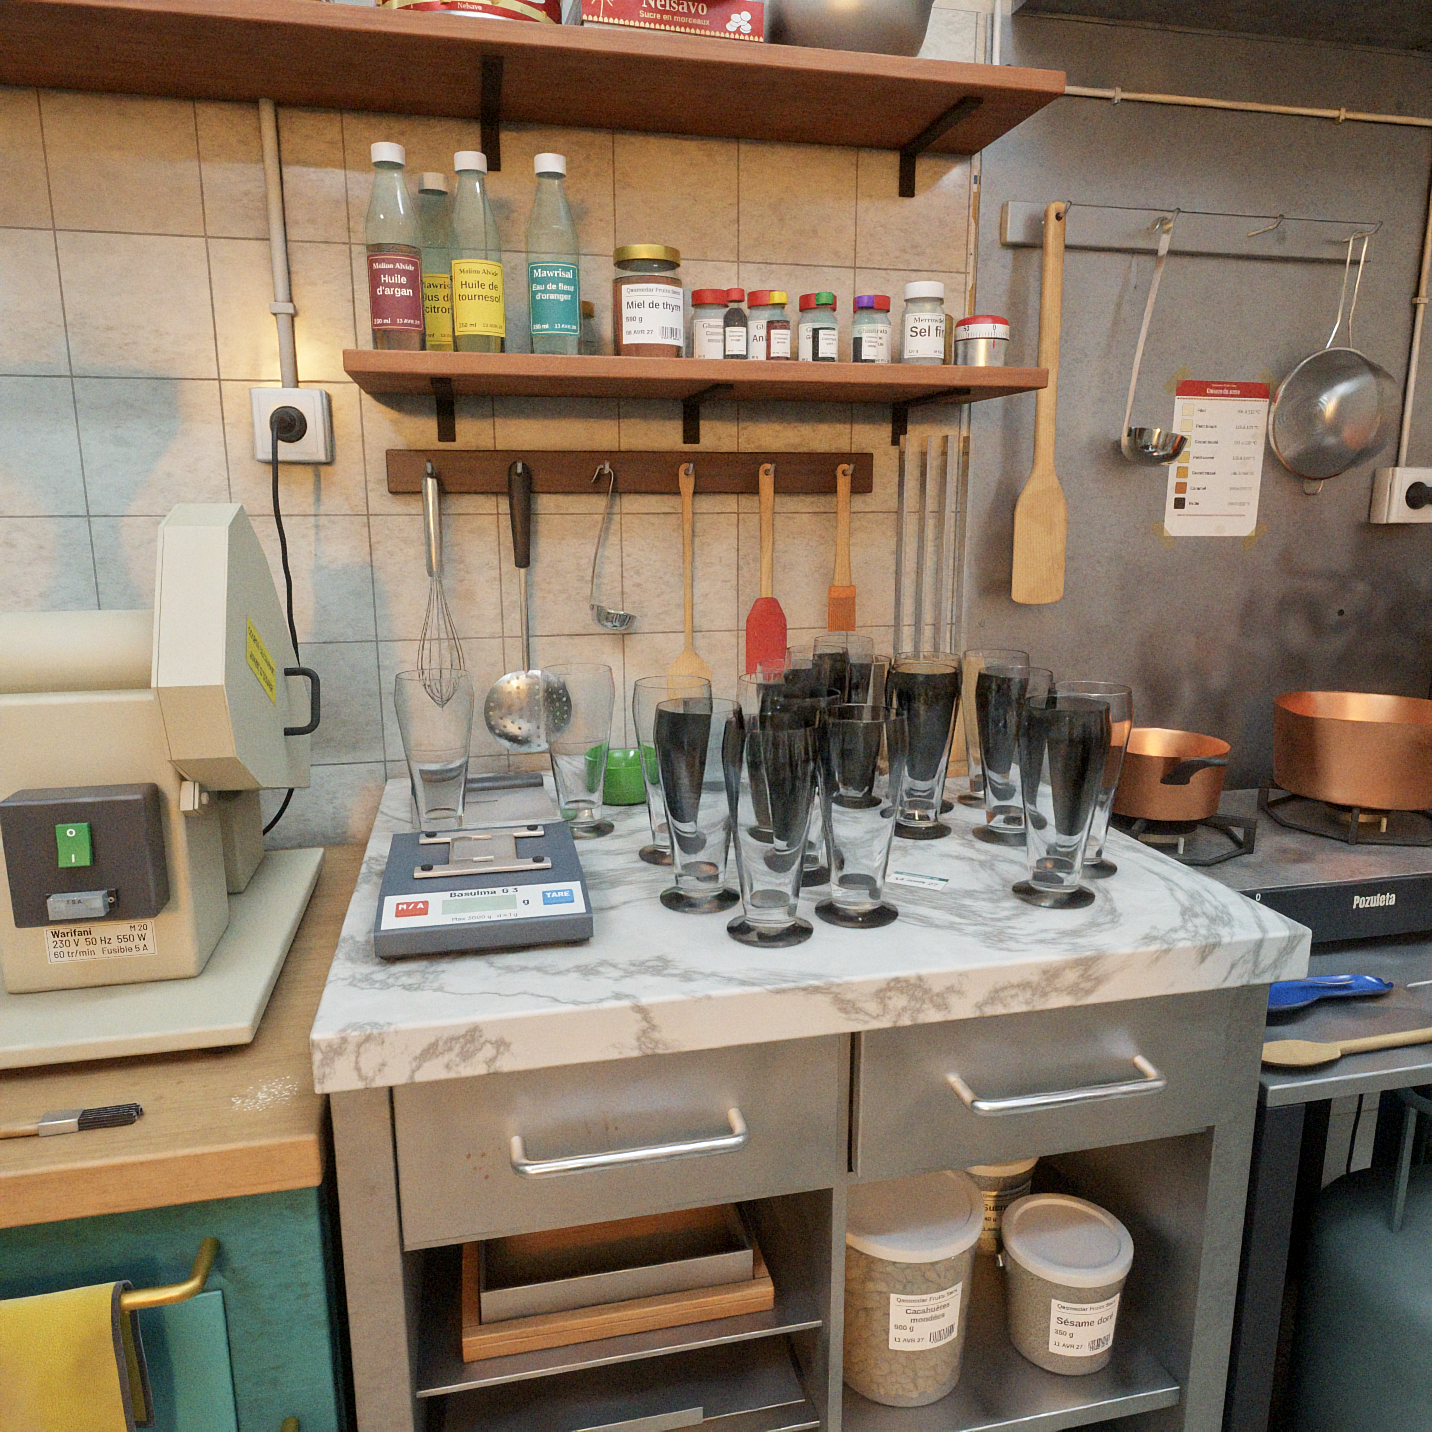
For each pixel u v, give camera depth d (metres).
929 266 1.349
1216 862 1.220
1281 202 1.438
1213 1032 0.883
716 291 1.209
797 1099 0.807
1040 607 1.476
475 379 1.092
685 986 0.752
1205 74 1.380
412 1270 0.848
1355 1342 1.182
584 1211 0.786
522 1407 0.904
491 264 1.089
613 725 1.374
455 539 1.286
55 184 1.126
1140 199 1.393
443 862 0.902
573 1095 0.765
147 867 0.814
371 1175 0.750
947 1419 0.941
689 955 0.803
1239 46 1.382
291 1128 0.721
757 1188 0.815
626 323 1.120
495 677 1.329
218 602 0.795
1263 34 1.381
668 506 1.335
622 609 1.348
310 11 0.963
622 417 1.302
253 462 1.220
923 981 0.778
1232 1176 0.926
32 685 0.829
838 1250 0.862
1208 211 1.417
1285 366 1.487
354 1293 0.764
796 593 1.394
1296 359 1.489
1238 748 1.594
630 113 1.185
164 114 1.135
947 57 1.303
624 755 1.261
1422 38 1.394
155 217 1.152
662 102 1.153
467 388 1.179
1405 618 1.615
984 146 1.299
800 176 1.292
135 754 0.834
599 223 1.252
